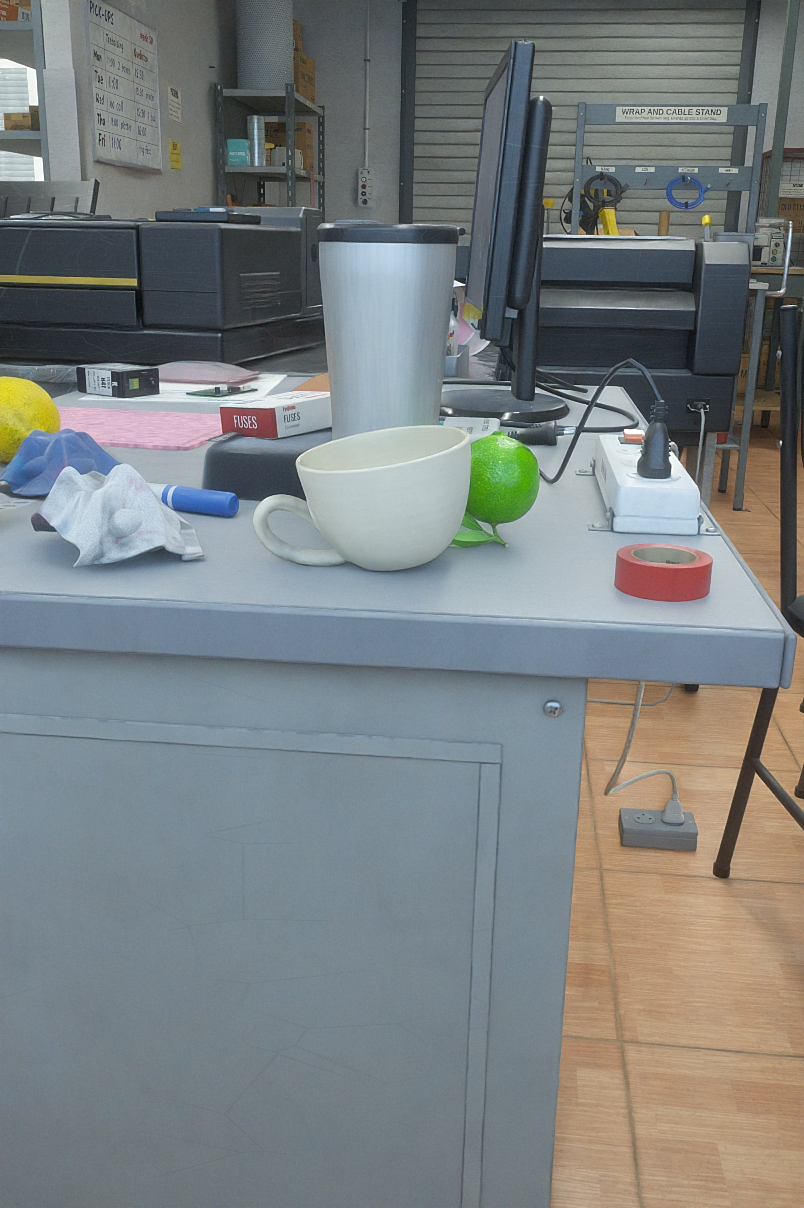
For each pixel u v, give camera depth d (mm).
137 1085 712
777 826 1900
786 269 3922
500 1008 666
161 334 1630
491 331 1109
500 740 614
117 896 671
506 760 618
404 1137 702
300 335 1916
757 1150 1216
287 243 1807
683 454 5309
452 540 696
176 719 632
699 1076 1323
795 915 1647
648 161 7017
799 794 1996
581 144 4165
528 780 620
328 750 626
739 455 4123
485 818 628
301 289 1889
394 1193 716
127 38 4453
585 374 2303
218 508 768
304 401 860
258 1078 701
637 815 1856
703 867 1770
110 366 1357
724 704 2405
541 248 1216
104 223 1601
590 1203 1145
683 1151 1213
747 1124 1252
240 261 1634
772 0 6725
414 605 594
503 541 713
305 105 6238
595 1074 1323
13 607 602
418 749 620
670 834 1812
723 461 4455
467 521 703
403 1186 714
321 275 726
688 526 743
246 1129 714
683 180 4129
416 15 6896
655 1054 1358
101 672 628
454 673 606
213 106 5740
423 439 686
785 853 1815
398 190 7274
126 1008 695
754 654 566
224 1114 712
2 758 652
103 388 1341
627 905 1664
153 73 4779
